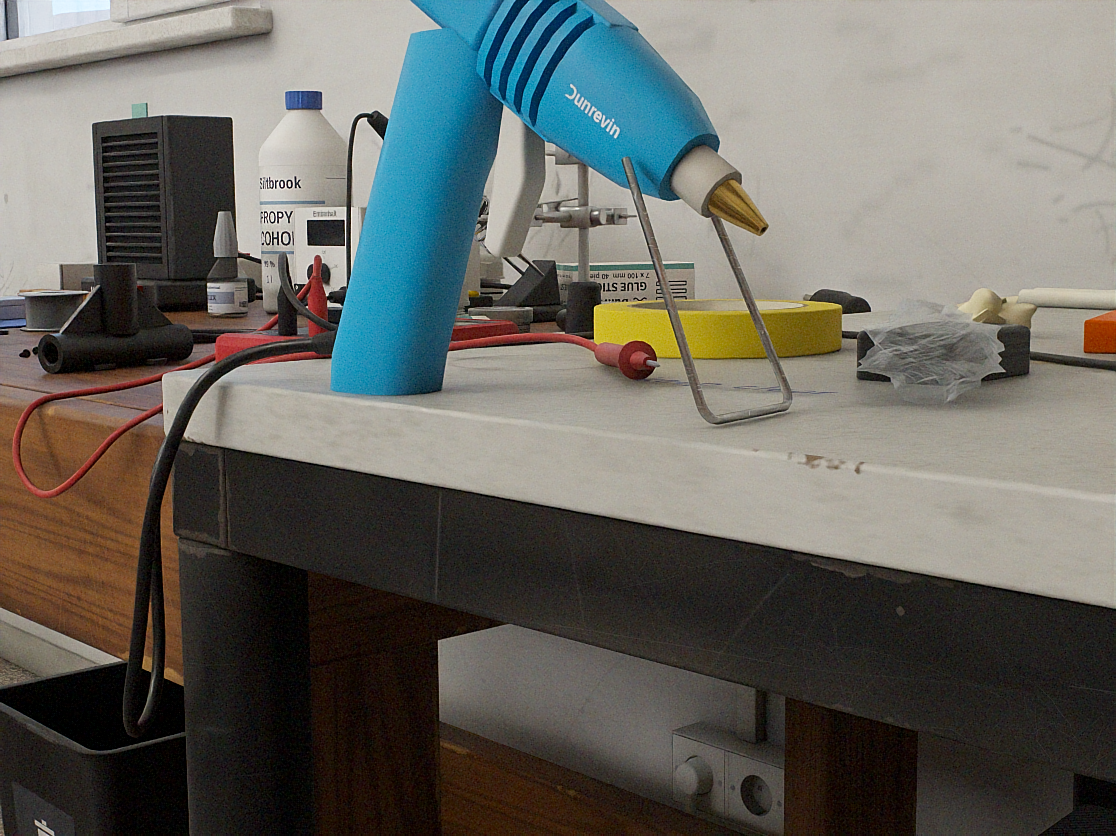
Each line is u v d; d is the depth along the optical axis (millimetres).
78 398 809
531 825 1464
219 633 609
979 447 406
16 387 865
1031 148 1288
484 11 490
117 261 1606
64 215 2605
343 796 860
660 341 662
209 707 615
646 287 1396
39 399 780
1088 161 1252
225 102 2201
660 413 481
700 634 431
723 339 654
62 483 767
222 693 612
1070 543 345
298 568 622
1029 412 475
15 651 2907
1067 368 604
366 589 737
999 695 366
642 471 436
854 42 1407
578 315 882
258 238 2170
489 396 530
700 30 1540
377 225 528
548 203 961
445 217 518
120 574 730
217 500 602
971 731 373
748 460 408
